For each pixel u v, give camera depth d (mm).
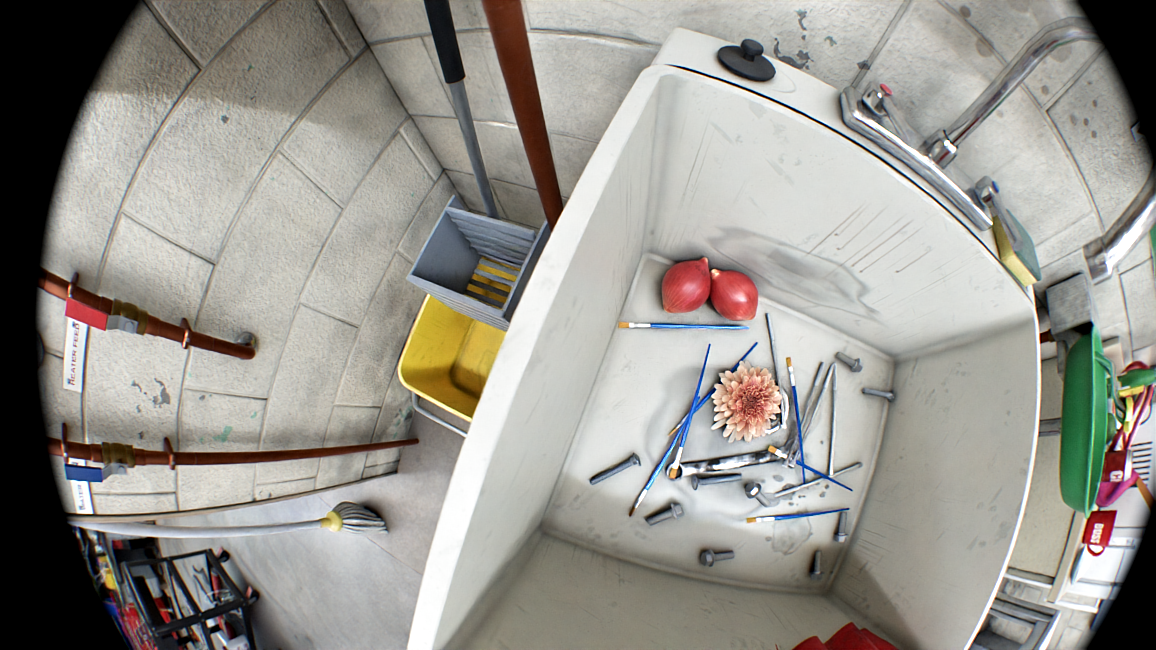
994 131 136
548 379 217
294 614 718
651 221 430
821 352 477
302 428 498
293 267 404
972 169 199
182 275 180
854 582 334
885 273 310
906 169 203
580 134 490
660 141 293
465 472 152
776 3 184
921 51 136
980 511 184
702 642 242
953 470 259
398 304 756
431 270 624
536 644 192
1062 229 120
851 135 208
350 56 316
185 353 202
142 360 116
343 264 529
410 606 814
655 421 457
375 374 735
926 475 306
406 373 708
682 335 484
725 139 262
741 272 459
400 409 891
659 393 466
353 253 547
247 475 337
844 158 216
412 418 974
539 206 780
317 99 308
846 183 238
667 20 252
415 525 897
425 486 932
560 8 266
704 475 438
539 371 192
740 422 433
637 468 442
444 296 583
